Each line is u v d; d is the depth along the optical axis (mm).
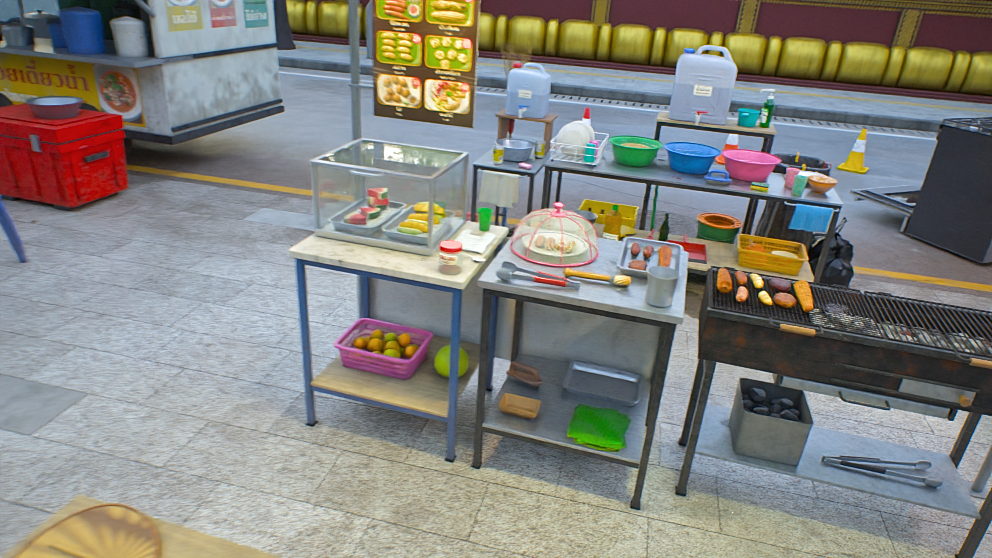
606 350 2833
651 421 2249
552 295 2150
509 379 2742
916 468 2385
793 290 2318
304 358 2599
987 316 2236
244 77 6190
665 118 4231
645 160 4035
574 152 4077
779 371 2185
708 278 2395
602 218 4596
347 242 2488
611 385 2749
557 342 2888
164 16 5140
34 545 1198
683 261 2461
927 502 2232
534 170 4070
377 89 2681
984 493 2597
